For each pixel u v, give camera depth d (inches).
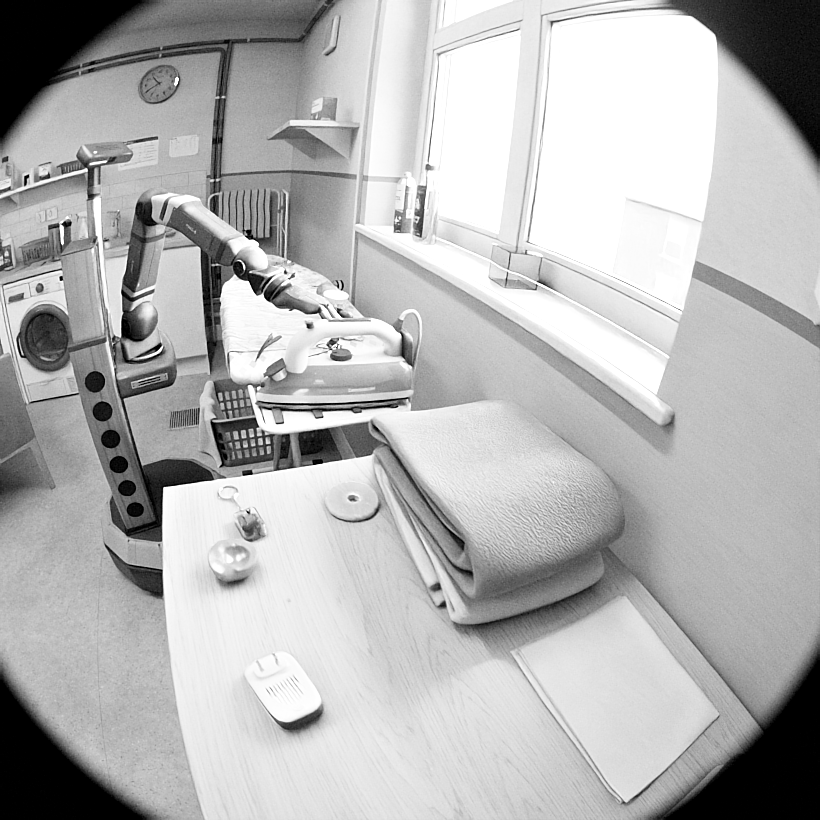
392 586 19.77
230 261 32.30
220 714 12.77
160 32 65.86
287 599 18.40
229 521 22.05
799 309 11.24
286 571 19.80
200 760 10.72
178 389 96.83
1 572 42.73
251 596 18.20
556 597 18.67
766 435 13.60
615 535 18.30
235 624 16.71
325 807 10.10
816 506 11.00
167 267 85.73
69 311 32.16
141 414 86.24
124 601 47.32
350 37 52.00
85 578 48.37
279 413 29.60
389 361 31.22
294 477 25.82
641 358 23.64
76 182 79.58
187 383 99.62
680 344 17.70
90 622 42.52
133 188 88.84
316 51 72.62
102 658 38.61
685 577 18.03
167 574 18.24
